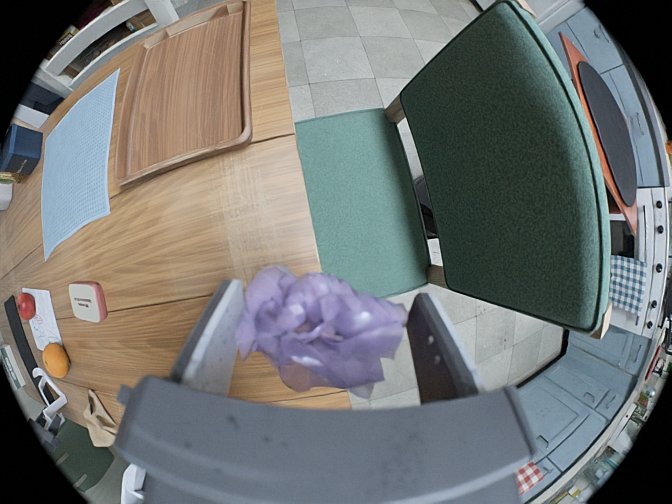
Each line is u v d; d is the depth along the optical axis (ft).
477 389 0.193
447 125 1.094
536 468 1.545
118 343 0.866
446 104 1.026
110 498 1.061
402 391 3.739
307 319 0.358
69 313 0.808
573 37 1.413
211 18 0.701
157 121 0.769
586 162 0.456
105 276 0.831
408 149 3.352
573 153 0.488
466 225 1.219
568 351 3.756
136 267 0.849
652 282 1.307
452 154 1.156
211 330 0.237
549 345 4.090
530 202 0.754
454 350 0.244
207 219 0.866
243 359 0.277
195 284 0.885
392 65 3.186
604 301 0.481
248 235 0.888
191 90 0.771
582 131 0.426
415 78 1.203
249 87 0.750
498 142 0.818
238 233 0.883
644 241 1.475
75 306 0.748
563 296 0.675
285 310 0.291
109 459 1.637
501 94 0.677
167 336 0.892
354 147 1.721
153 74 0.727
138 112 0.747
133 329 0.871
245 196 0.872
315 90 3.141
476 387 0.195
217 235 0.876
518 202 0.821
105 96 0.708
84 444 1.296
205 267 0.883
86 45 0.521
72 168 0.731
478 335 3.775
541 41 0.376
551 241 0.696
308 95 3.142
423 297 0.340
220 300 0.286
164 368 0.903
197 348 0.210
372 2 2.978
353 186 1.770
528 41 0.422
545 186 0.656
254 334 0.289
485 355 3.848
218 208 0.866
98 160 0.760
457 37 0.746
